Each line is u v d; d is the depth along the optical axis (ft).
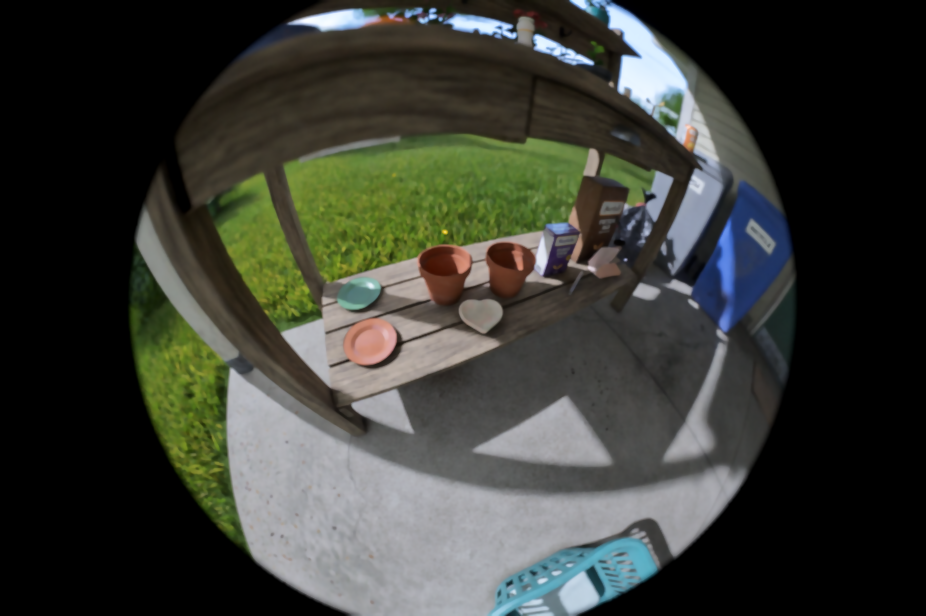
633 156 1.042
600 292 2.536
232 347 1.969
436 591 0.869
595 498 1.541
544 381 2.587
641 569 0.457
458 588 0.911
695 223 3.207
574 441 2.046
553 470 1.836
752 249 1.925
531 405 2.374
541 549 1.211
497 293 2.351
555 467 1.857
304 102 0.362
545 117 0.698
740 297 2.472
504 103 0.612
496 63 0.485
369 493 1.595
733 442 1.394
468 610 0.684
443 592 0.865
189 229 0.356
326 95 0.381
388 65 0.390
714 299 3.212
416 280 2.510
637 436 1.978
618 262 3.072
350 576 0.844
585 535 1.246
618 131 0.824
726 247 2.594
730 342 2.901
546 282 2.597
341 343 1.887
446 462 1.915
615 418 2.189
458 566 1.113
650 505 1.293
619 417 2.191
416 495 1.647
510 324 2.143
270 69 0.195
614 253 2.785
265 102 0.292
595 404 2.344
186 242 0.349
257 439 1.678
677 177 1.498
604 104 0.710
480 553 1.226
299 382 1.076
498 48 0.366
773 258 1.408
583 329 3.165
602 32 0.990
